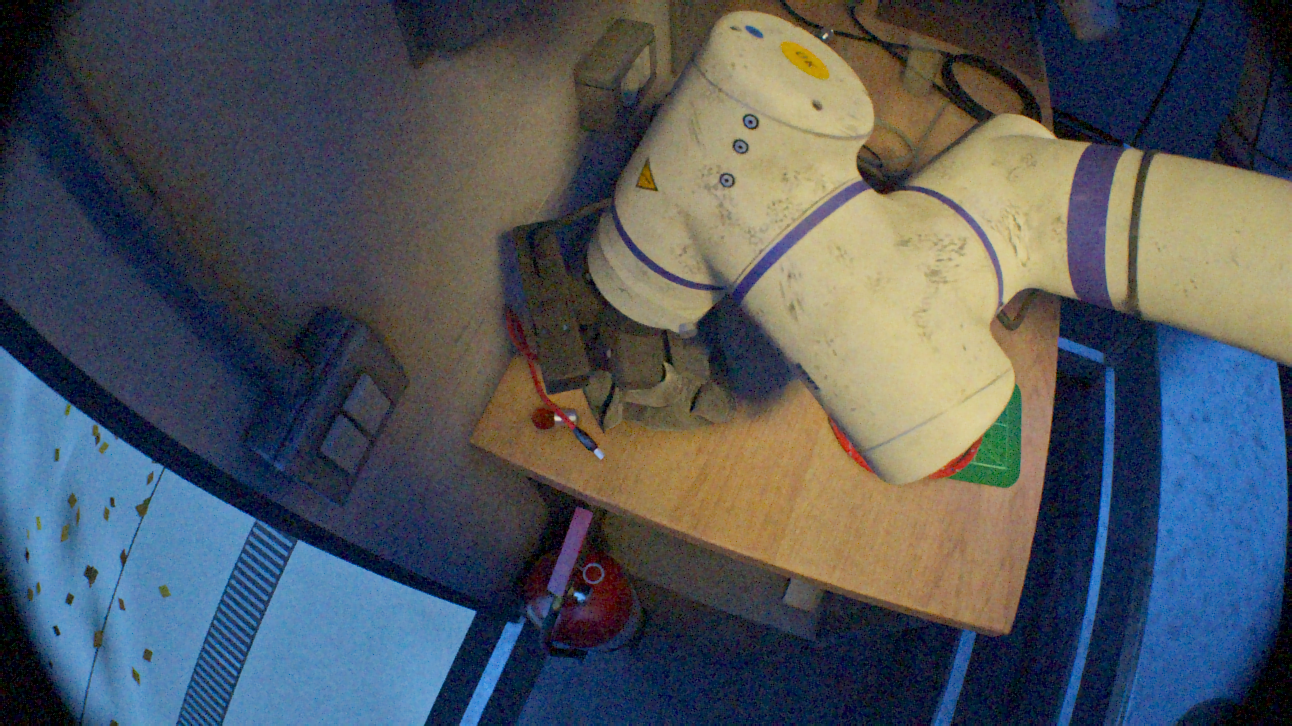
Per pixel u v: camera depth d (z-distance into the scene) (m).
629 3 0.649
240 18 0.228
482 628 1.369
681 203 0.335
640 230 0.363
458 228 0.506
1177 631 0.533
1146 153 0.258
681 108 0.311
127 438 0.318
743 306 0.345
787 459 0.625
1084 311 1.715
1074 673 1.086
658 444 0.638
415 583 0.832
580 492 0.622
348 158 0.352
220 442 0.310
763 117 0.280
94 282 0.197
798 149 0.289
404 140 0.399
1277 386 0.681
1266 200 0.180
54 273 0.171
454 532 0.680
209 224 0.262
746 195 0.311
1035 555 1.373
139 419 0.328
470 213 0.516
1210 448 0.651
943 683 1.157
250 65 0.249
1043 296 0.704
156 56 0.189
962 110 0.871
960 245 0.308
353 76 0.327
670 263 0.366
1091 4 0.689
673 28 0.792
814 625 1.187
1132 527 1.367
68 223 0.172
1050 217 0.300
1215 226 0.206
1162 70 1.491
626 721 1.257
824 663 1.301
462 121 0.455
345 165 0.352
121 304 0.217
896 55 0.926
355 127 0.347
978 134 0.362
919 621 0.687
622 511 0.619
